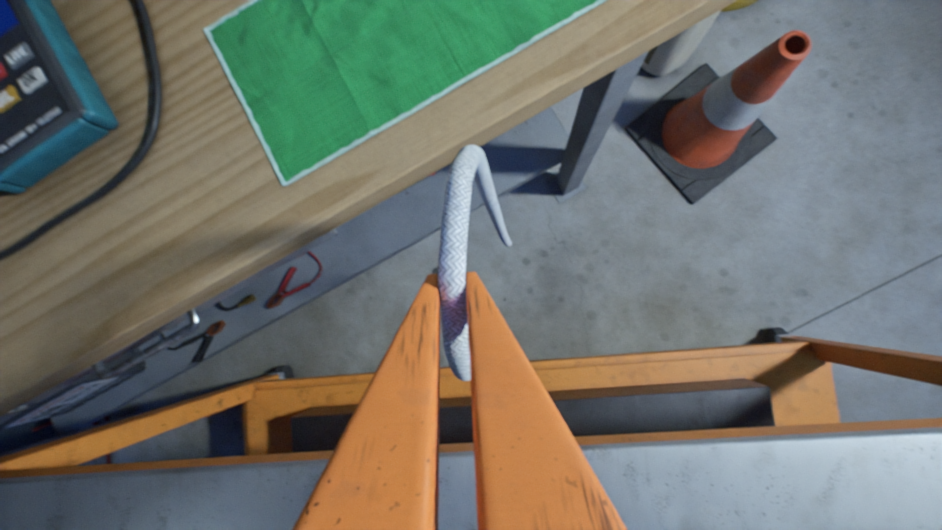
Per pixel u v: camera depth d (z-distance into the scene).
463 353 0.211
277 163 0.444
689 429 0.928
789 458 0.427
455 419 0.981
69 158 0.465
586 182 1.304
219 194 0.450
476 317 0.176
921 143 1.214
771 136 1.244
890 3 1.248
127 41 0.473
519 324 1.297
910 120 1.221
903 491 0.415
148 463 0.541
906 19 1.240
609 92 0.649
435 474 0.137
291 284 1.149
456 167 0.204
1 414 0.494
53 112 0.435
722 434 0.464
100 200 0.464
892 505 0.415
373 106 0.437
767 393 0.917
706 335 1.239
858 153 1.229
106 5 0.479
